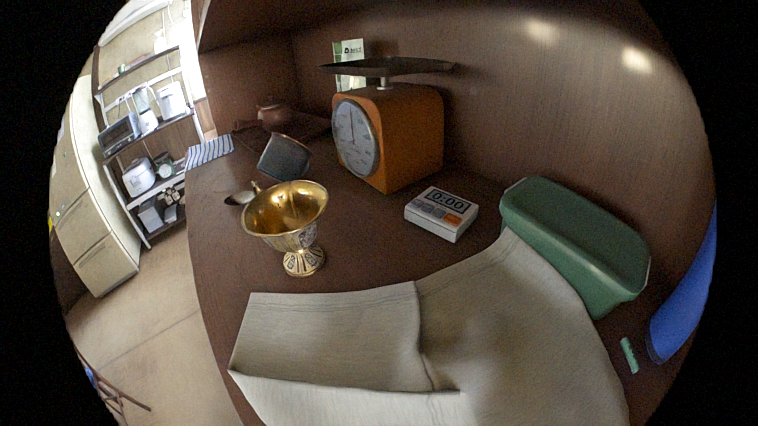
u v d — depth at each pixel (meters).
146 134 1.253
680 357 0.088
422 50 0.396
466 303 0.236
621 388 0.124
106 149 1.048
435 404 0.139
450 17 0.318
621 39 0.145
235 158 0.577
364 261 0.295
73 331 0.672
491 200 0.375
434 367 0.164
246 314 0.232
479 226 0.330
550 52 0.237
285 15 0.390
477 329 0.205
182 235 1.743
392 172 0.372
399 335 0.211
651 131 0.171
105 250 1.085
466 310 0.229
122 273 1.246
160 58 1.289
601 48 0.177
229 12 0.236
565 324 0.199
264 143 0.624
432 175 0.440
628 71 0.163
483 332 0.199
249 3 0.226
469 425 0.141
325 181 0.444
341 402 0.156
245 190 0.442
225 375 0.181
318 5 0.354
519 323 0.210
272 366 0.190
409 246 0.310
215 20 0.250
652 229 0.210
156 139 1.620
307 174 0.470
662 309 0.141
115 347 0.846
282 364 0.192
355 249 0.311
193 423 0.671
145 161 1.423
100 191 1.054
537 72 0.268
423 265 0.285
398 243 0.315
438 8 0.322
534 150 0.331
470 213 0.314
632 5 0.064
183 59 1.456
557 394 0.147
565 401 0.139
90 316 0.943
